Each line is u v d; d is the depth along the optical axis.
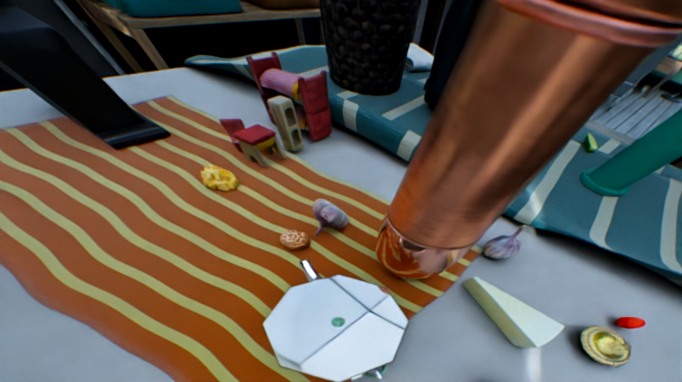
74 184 0.265
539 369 0.237
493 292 0.239
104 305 0.207
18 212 0.239
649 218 0.387
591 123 0.806
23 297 0.203
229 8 0.800
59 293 0.207
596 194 0.400
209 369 0.194
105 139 0.285
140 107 0.347
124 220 0.252
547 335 0.222
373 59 0.398
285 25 1.189
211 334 0.208
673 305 0.305
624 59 0.061
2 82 0.809
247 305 0.225
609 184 0.389
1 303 0.199
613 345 0.249
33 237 0.228
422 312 0.250
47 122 0.306
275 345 0.154
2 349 0.184
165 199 0.273
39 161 0.274
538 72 0.064
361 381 0.208
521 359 0.239
